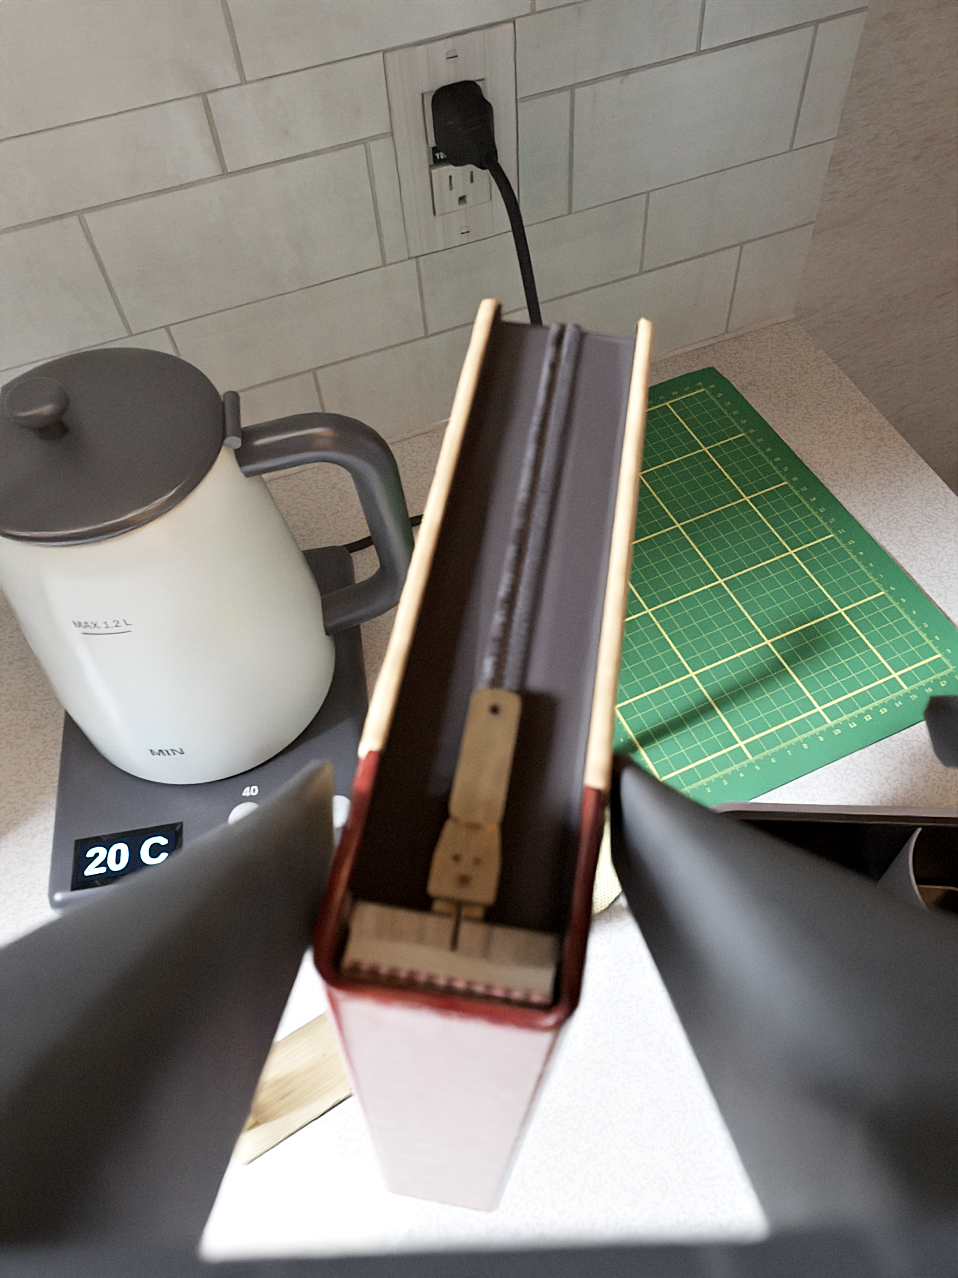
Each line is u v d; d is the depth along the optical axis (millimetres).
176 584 418
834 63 594
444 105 511
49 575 402
